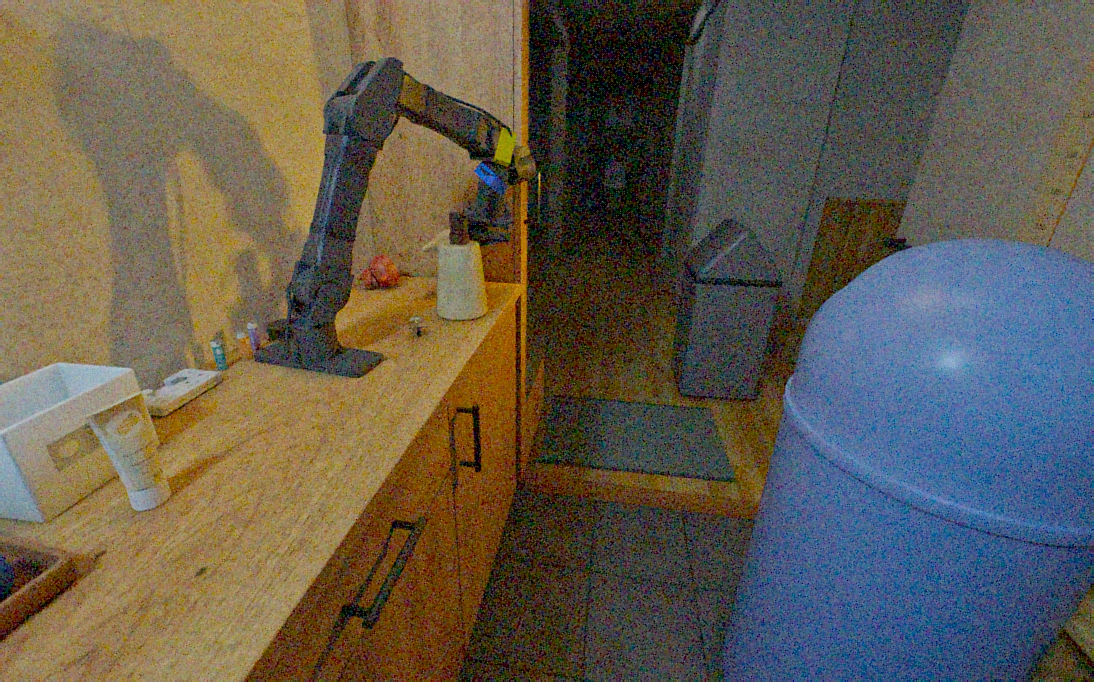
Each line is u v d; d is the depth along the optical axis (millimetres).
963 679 690
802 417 789
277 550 399
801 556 803
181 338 674
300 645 388
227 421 576
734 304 2093
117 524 422
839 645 770
